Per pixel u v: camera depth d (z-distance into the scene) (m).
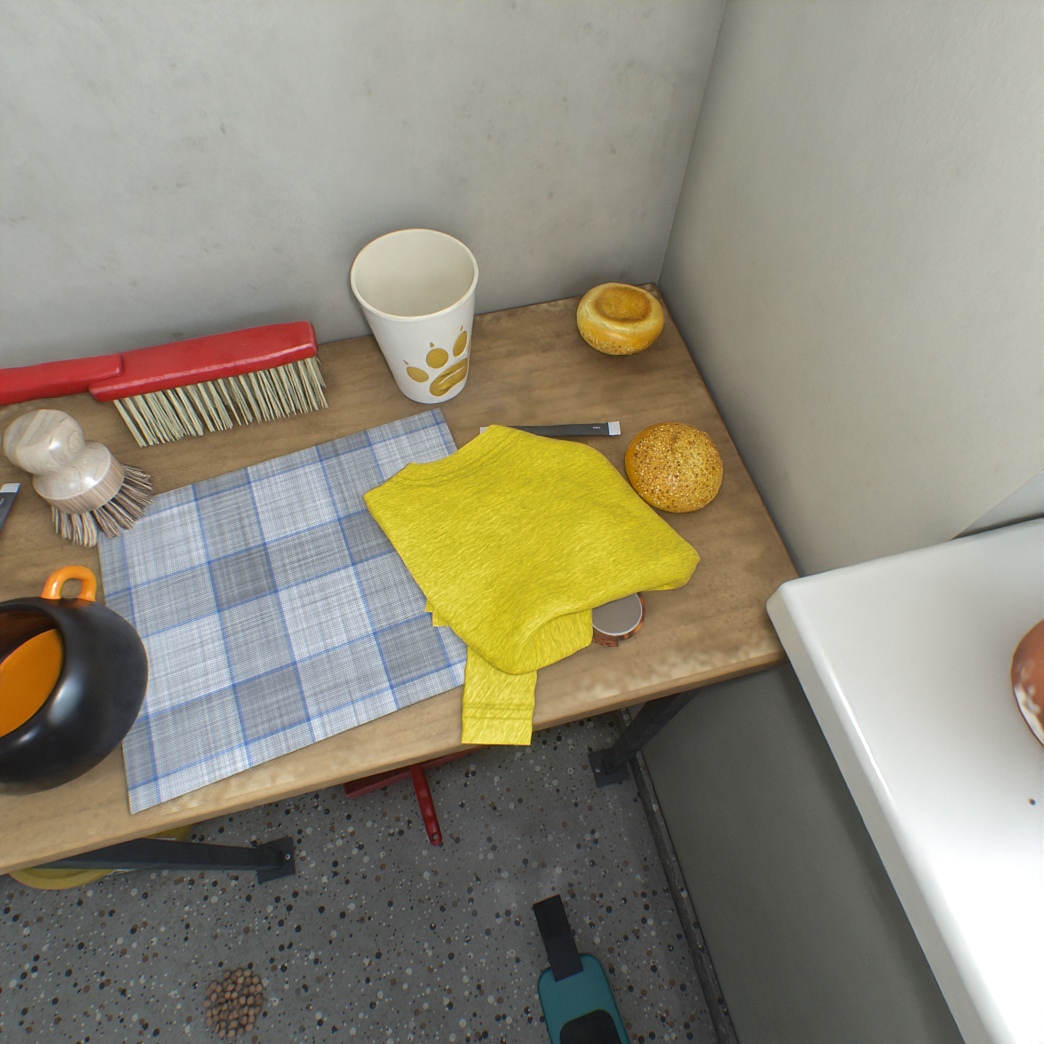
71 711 0.369
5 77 0.357
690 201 0.521
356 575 0.469
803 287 0.406
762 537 0.490
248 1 0.356
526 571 0.447
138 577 0.467
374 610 0.457
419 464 0.510
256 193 0.447
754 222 0.442
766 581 0.473
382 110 0.421
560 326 0.584
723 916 0.867
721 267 0.497
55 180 0.408
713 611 0.463
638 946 1.051
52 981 1.023
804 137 0.375
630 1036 0.998
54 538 0.484
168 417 0.535
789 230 0.407
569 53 0.421
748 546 0.486
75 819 0.398
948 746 0.277
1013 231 0.266
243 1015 1.003
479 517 0.476
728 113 0.443
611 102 0.455
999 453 0.295
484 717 0.424
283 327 0.501
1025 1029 0.233
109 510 0.472
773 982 0.737
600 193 0.516
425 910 1.071
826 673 0.292
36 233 0.433
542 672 0.442
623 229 0.553
